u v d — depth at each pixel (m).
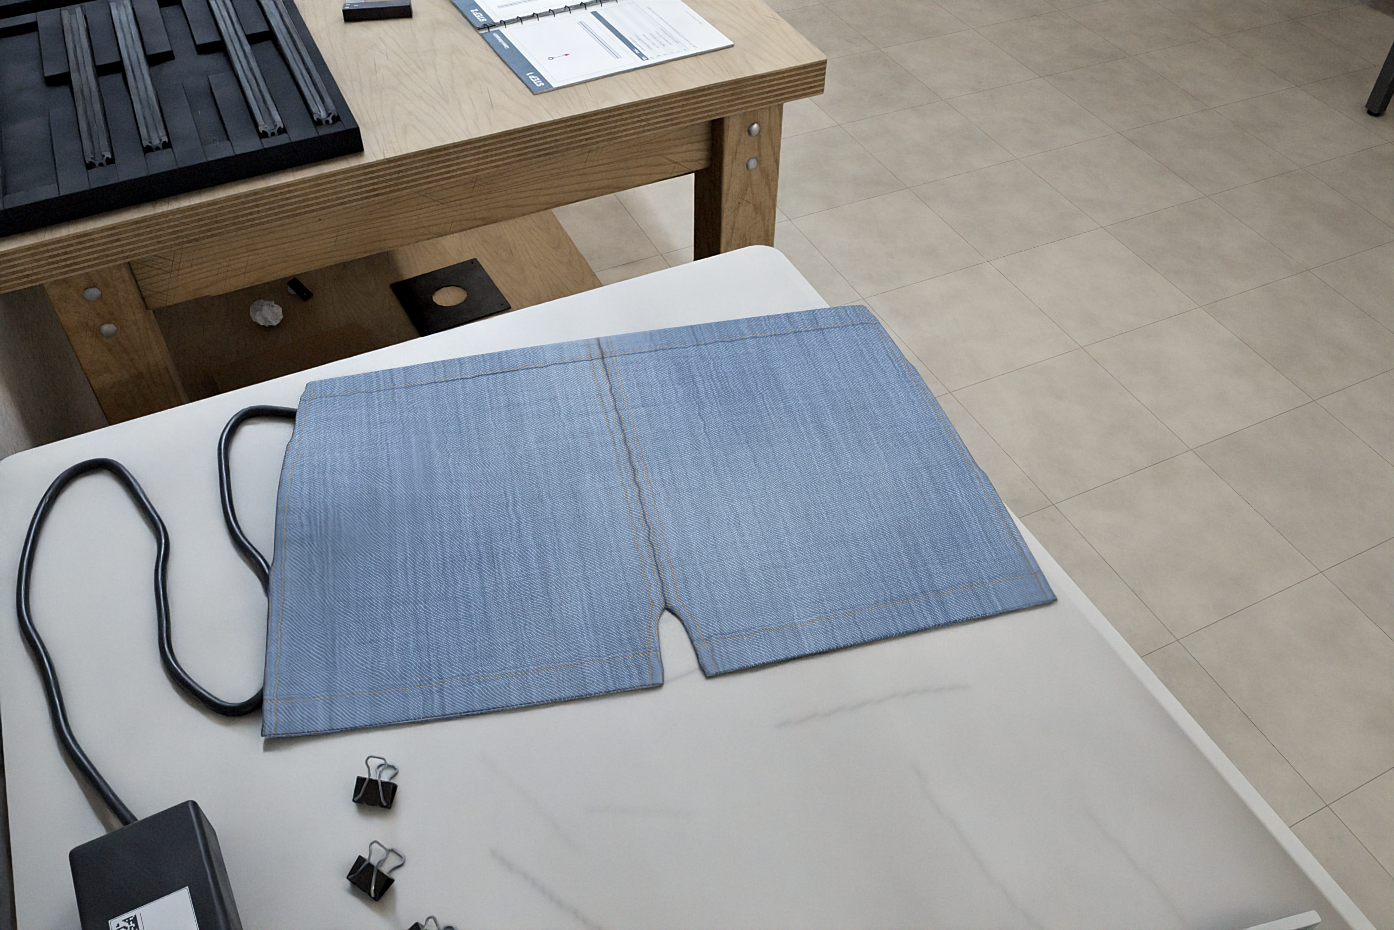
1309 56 3.057
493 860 0.549
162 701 0.608
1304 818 1.510
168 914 0.492
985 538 0.689
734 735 0.598
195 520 0.697
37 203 0.899
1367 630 1.726
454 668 0.622
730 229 1.256
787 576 0.668
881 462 0.733
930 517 0.701
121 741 0.591
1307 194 2.574
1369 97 2.820
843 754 0.591
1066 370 2.138
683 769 0.584
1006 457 1.977
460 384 0.781
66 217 0.917
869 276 2.333
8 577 0.665
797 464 0.731
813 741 0.596
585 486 0.716
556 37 1.143
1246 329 2.230
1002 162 2.645
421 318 1.905
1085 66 2.986
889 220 2.474
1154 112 2.822
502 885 0.540
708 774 0.582
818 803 0.572
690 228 2.445
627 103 1.058
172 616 0.647
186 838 0.517
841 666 0.629
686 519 0.698
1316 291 2.319
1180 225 2.477
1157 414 2.057
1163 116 2.809
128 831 0.519
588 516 0.699
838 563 0.675
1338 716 1.620
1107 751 0.593
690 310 0.844
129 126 0.979
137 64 1.051
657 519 0.698
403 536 0.676
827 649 0.634
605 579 0.665
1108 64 2.997
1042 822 0.565
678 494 0.712
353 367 0.797
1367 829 1.498
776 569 0.672
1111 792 0.576
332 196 0.989
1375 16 3.249
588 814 0.566
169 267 1.023
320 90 1.003
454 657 0.627
